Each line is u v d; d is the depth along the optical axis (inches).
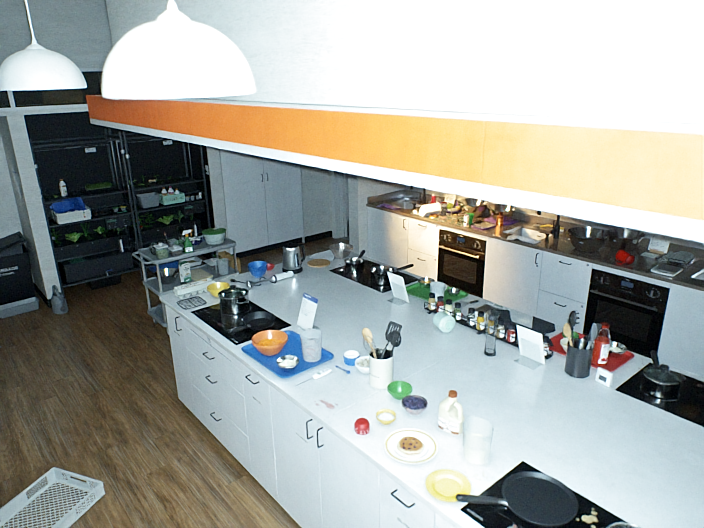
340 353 118.07
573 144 50.33
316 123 79.89
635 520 73.06
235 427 131.50
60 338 210.01
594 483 79.68
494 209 227.06
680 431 90.54
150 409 163.97
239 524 121.36
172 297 149.94
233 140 100.65
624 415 95.00
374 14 77.39
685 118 50.19
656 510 74.62
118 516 124.35
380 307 140.58
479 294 217.18
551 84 59.42
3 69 99.69
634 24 51.70
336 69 86.45
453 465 83.93
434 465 84.02
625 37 52.57
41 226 228.55
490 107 66.06
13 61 99.42
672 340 163.39
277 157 90.26
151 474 137.21
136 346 202.42
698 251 174.76
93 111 164.42
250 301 145.73
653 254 179.77
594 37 54.80
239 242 292.00
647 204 46.47
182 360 151.12
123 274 276.46
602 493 77.79
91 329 216.91
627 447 87.03
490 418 95.00
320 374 108.83
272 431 115.40
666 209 45.39
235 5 105.11
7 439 151.83
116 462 141.77
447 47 68.95
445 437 90.36
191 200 274.59
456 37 67.56
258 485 132.72
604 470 82.20
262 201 294.86
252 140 95.31
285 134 86.87
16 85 98.85
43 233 229.70
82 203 240.69
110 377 181.94
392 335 101.79
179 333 147.83
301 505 112.59
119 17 153.20
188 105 112.13
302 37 91.30
